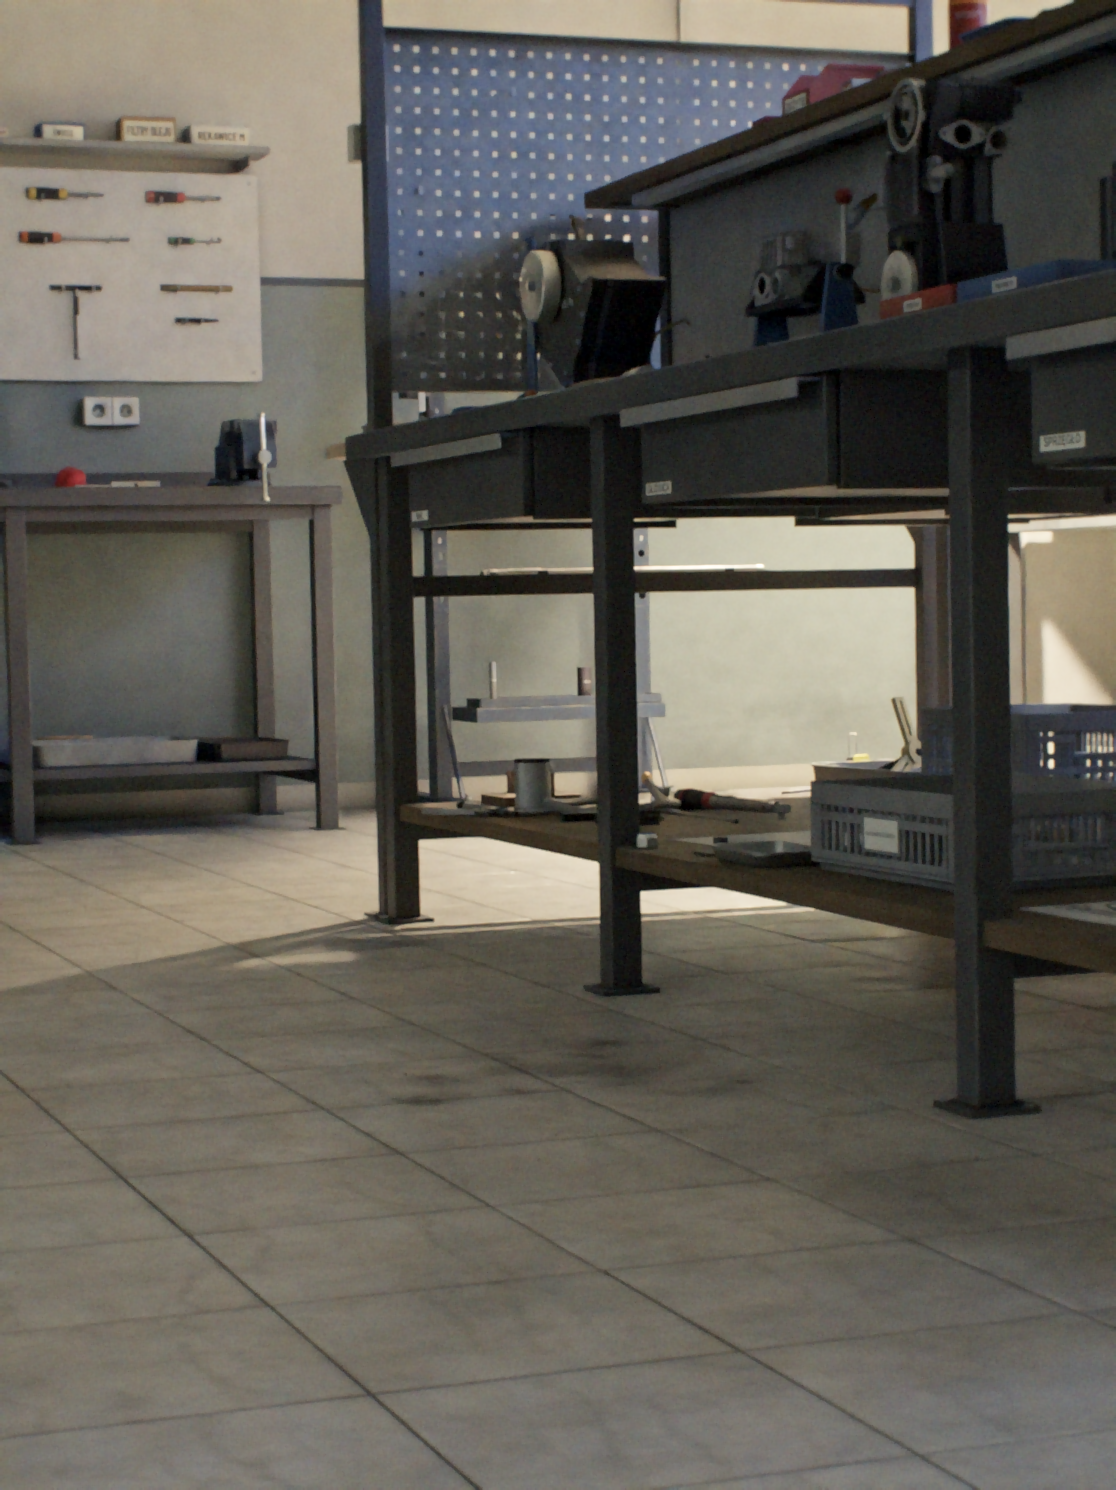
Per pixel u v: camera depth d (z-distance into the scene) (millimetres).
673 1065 3667
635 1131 3217
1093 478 3651
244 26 8234
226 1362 2269
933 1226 2705
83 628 8145
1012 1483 1922
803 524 5372
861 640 8976
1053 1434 2031
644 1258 2596
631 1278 2521
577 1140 3170
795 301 4010
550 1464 1983
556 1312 2406
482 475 4738
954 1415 2083
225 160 8230
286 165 8291
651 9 8654
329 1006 4272
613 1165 3026
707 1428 2062
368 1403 2144
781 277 4012
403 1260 2608
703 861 4064
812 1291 2461
